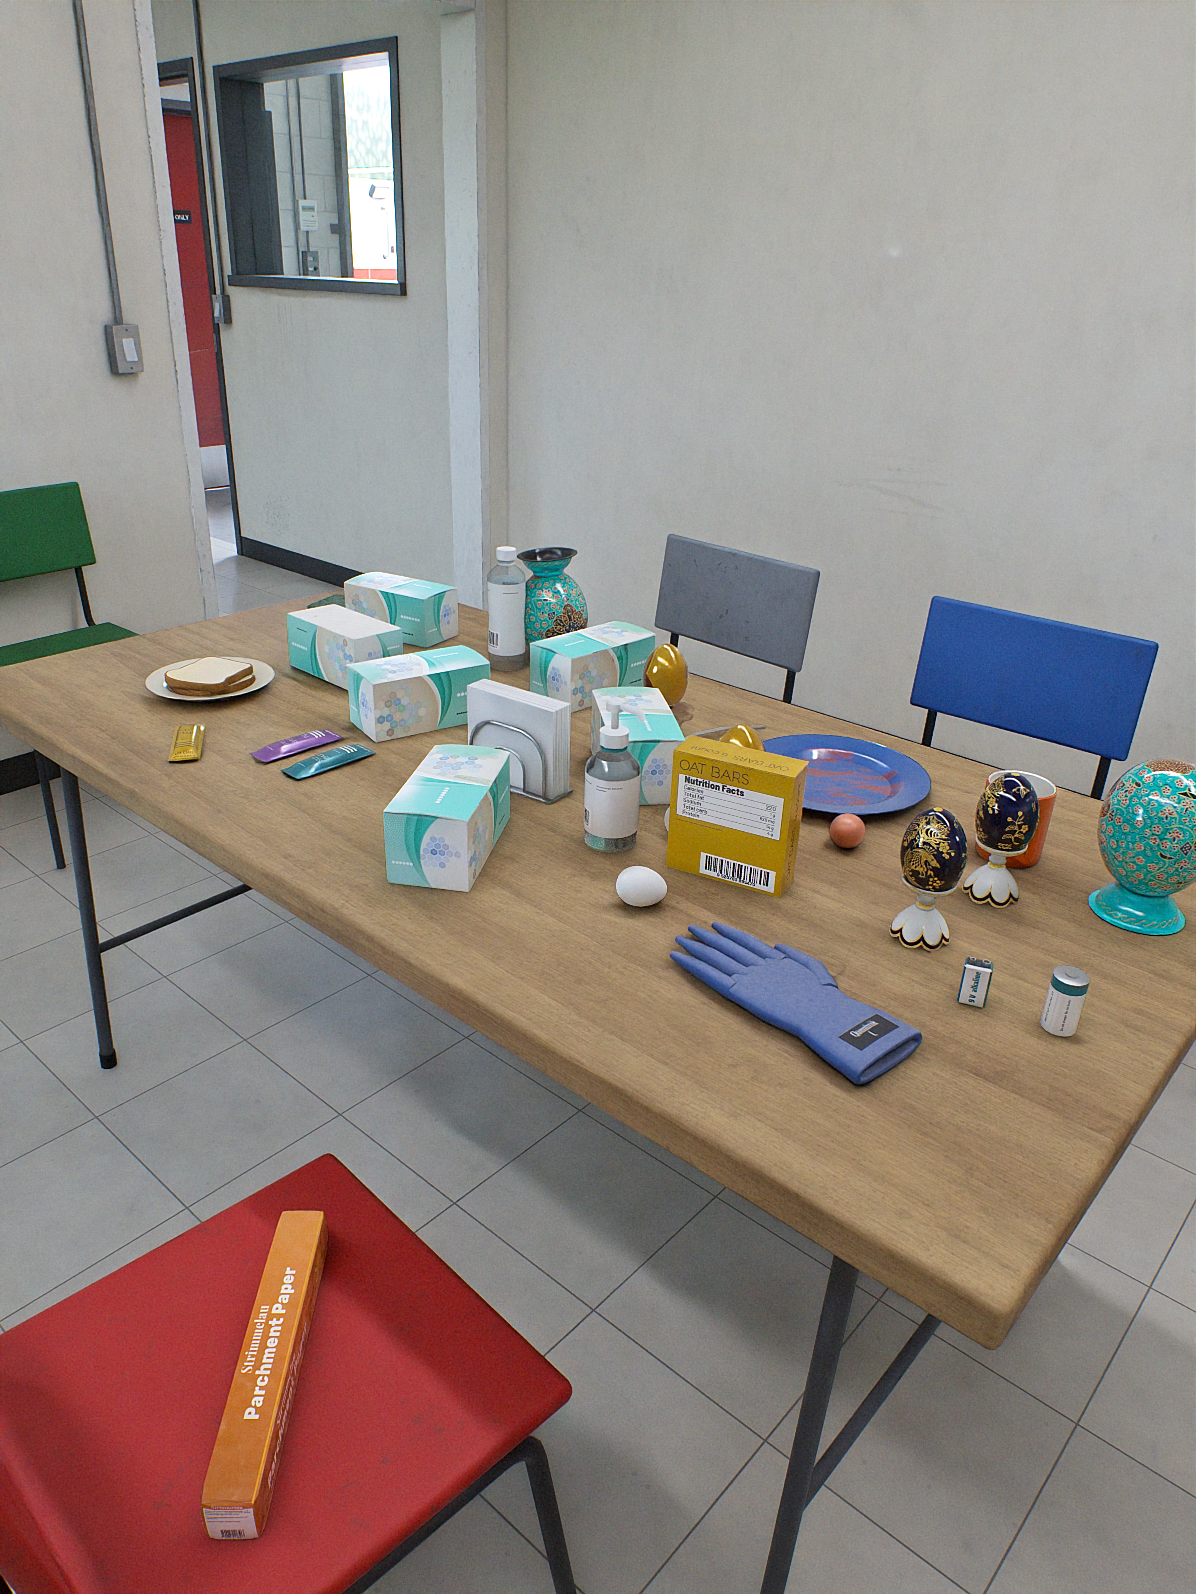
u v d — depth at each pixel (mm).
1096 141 2550
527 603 1895
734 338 3349
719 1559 1317
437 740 1631
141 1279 1115
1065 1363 1570
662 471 3684
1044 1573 1308
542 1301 1645
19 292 2723
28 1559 630
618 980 1104
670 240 3387
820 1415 1047
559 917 1206
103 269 2855
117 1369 1023
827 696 3534
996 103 2664
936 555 3142
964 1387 1533
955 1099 959
